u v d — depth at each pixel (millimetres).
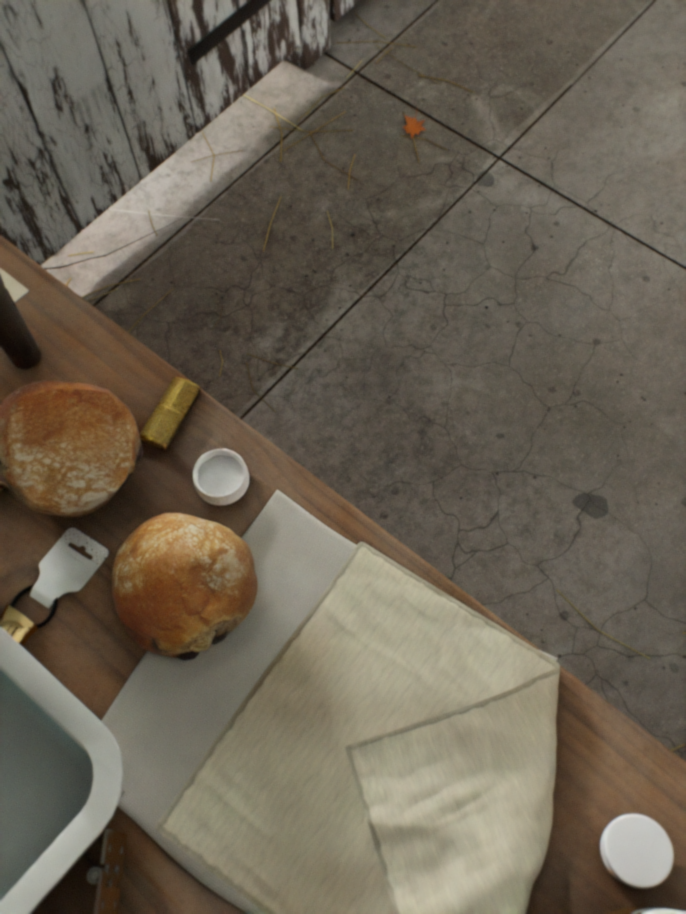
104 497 681
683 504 1627
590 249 1865
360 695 645
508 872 584
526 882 583
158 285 1845
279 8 1889
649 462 1662
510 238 1880
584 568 1579
